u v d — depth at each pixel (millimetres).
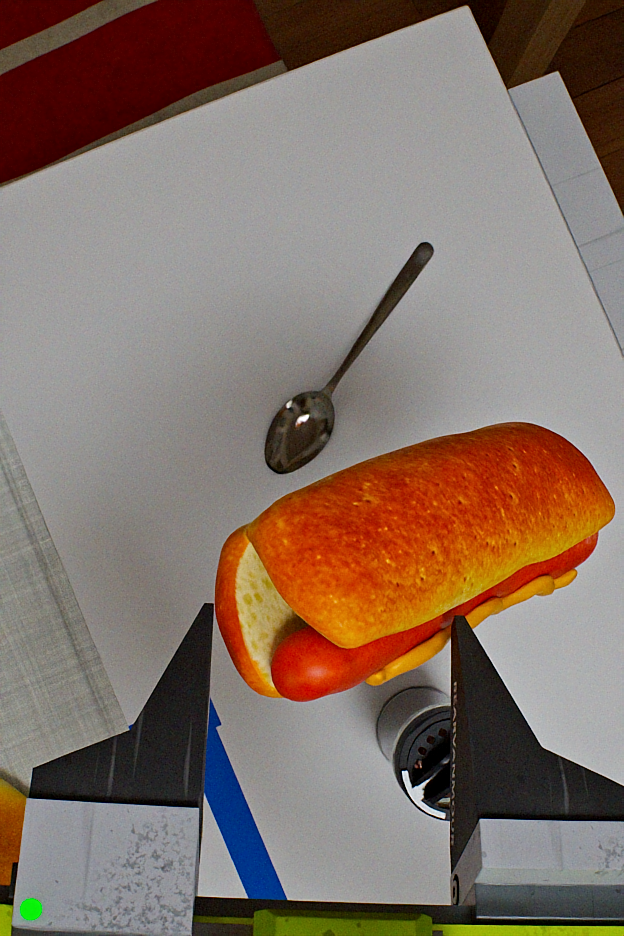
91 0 1580
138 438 648
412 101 664
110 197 655
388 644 316
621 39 1608
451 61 666
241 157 659
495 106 666
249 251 656
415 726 526
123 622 642
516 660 648
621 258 666
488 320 658
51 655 638
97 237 653
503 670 648
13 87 1570
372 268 658
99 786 280
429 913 282
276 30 1591
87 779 281
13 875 275
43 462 645
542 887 282
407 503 318
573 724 647
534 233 662
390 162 662
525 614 650
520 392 657
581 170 668
